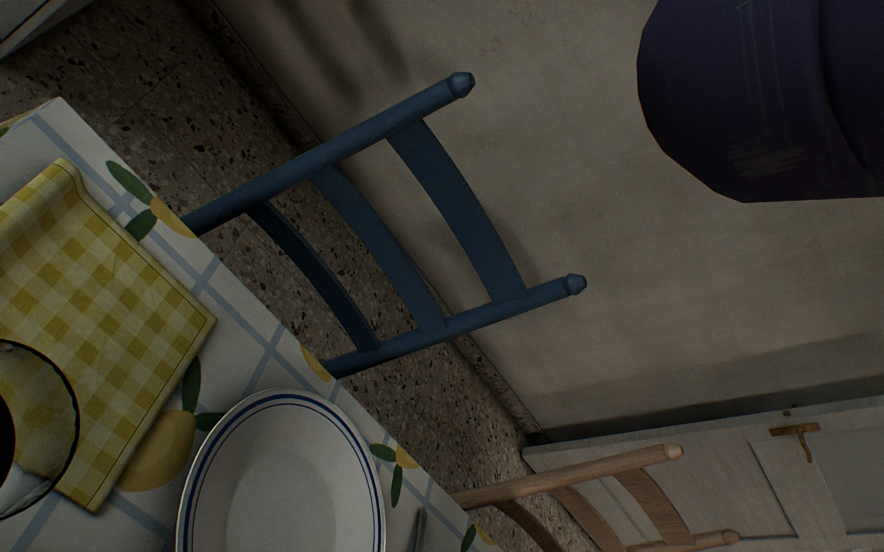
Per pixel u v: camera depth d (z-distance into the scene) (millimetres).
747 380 2282
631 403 2503
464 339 2450
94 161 555
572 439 2743
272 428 617
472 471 2336
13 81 1314
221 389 598
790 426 2184
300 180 881
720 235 1909
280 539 597
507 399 2638
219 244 1647
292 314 1795
